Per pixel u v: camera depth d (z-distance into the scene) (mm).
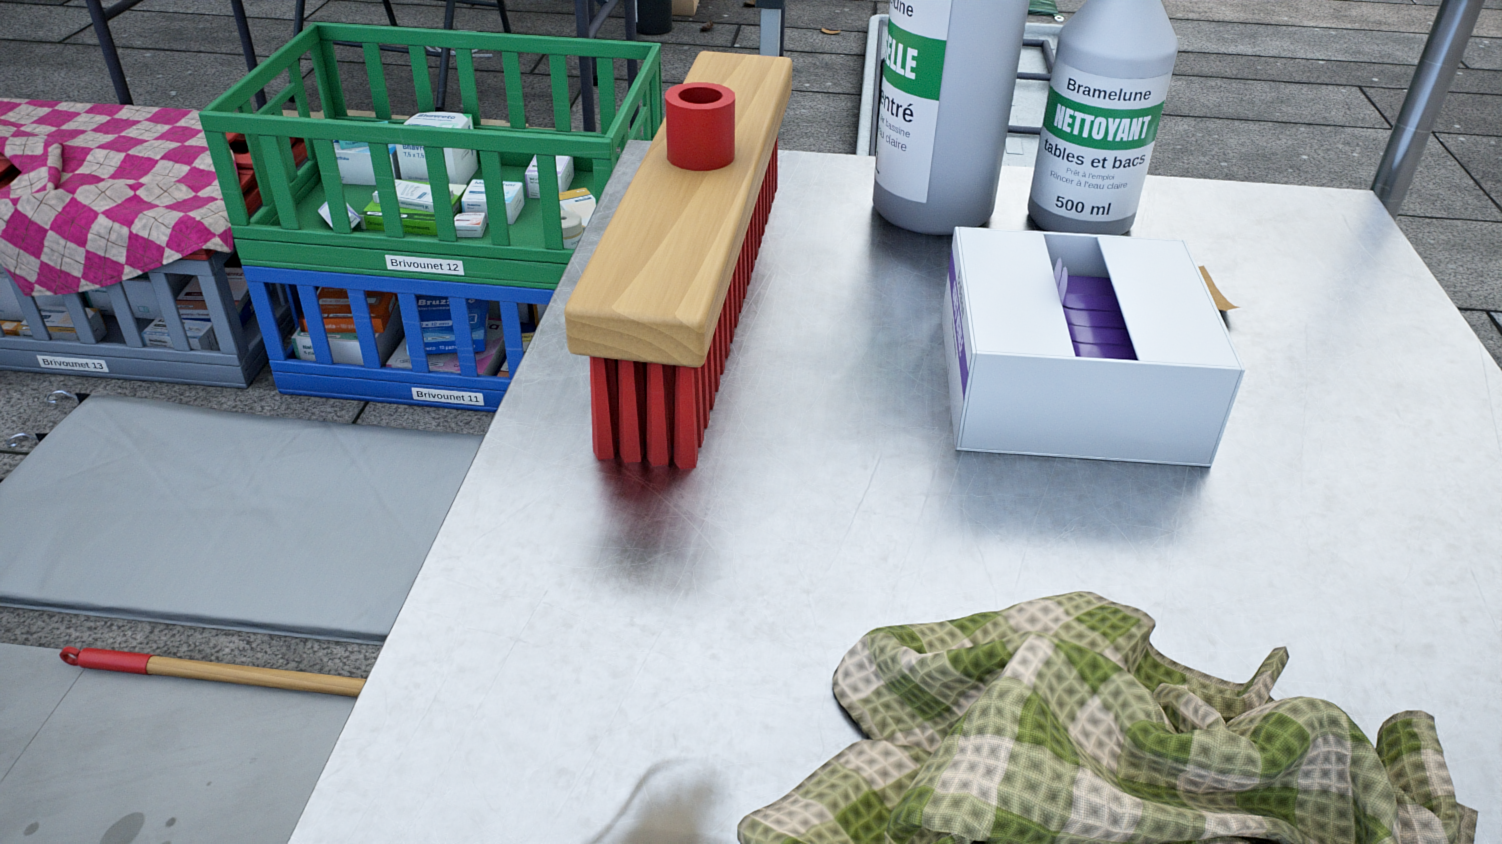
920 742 428
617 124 1620
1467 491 557
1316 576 508
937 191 730
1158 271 602
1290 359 646
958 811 351
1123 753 375
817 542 518
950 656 405
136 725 1379
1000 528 528
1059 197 737
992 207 761
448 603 483
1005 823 346
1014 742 355
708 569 503
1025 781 349
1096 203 729
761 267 714
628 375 530
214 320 1850
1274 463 571
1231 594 498
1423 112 804
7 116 2009
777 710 443
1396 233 770
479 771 418
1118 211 736
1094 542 522
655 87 1894
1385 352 654
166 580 1549
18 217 1761
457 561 503
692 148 605
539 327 654
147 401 1858
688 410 537
